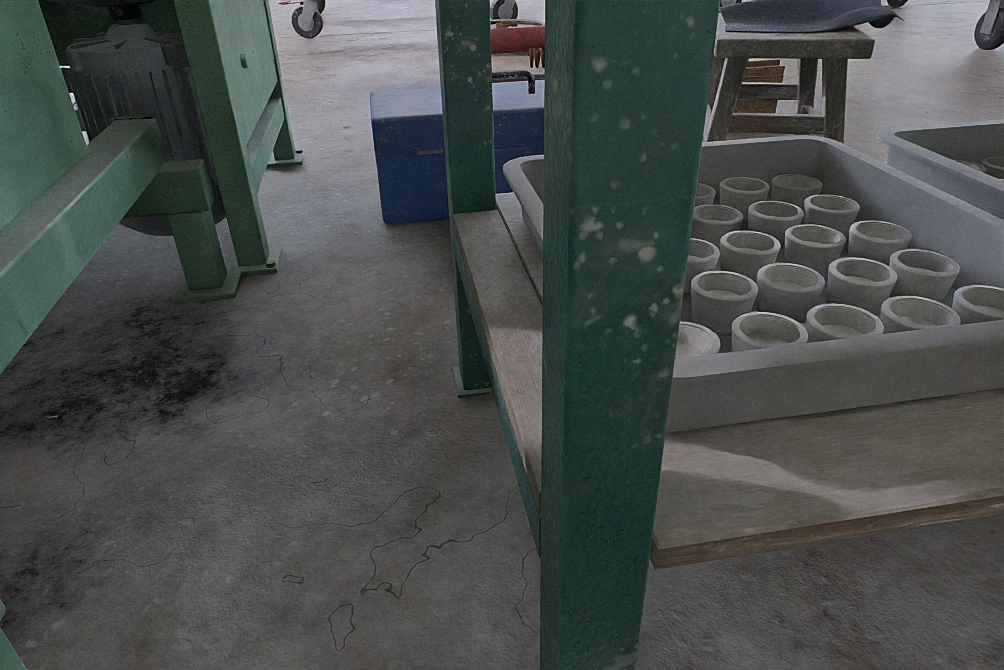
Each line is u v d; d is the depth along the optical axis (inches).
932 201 19.46
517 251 21.91
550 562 12.31
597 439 10.09
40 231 21.67
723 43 40.53
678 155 8.05
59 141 26.27
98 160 27.93
